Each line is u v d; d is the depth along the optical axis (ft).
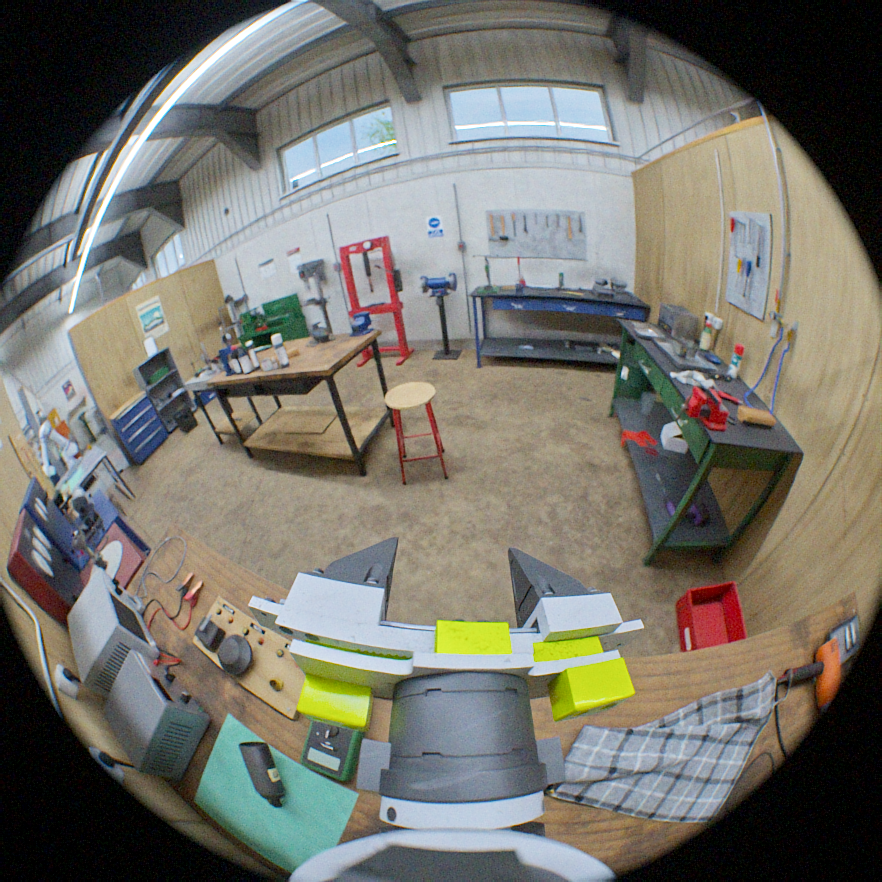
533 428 7.920
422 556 5.262
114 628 0.856
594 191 7.242
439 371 11.558
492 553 5.132
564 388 9.479
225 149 7.358
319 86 5.239
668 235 5.361
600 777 0.595
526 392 9.504
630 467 6.239
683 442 5.317
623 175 6.297
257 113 5.944
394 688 0.298
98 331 6.442
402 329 12.286
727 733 0.435
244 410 11.627
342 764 0.809
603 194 7.192
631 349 7.438
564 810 0.520
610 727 0.884
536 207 8.435
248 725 0.972
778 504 2.370
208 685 1.136
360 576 0.433
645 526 4.913
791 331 1.836
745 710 0.444
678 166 3.292
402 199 9.360
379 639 0.321
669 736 0.657
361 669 0.282
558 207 8.173
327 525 6.063
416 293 12.091
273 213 10.402
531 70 3.989
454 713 0.225
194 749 0.638
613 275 9.201
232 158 7.864
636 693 0.997
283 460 8.163
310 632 0.308
